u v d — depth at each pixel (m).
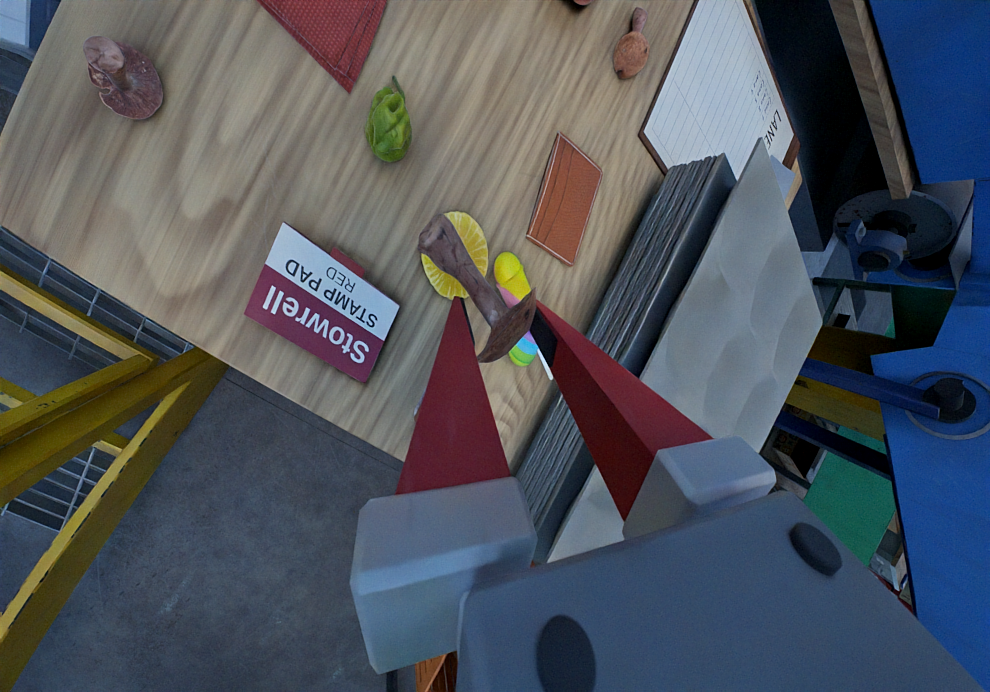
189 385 0.675
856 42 0.386
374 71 0.242
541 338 0.122
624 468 0.076
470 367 0.084
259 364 0.253
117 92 0.181
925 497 0.450
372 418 0.301
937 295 0.548
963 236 0.487
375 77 0.243
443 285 0.292
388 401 0.303
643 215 0.378
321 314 0.251
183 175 0.210
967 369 0.463
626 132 0.344
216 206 0.221
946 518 0.424
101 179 0.193
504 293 0.301
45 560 0.451
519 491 0.050
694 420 0.305
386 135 0.226
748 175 0.272
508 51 0.278
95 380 0.420
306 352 0.266
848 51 0.399
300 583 1.147
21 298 0.436
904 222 0.521
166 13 0.189
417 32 0.247
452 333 0.099
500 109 0.286
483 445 0.062
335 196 0.250
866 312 2.670
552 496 0.295
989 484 0.402
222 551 1.015
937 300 0.555
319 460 1.081
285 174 0.234
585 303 0.372
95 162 0.190
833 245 2.172
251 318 0.233
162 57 0.193
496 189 0.301
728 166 0.290
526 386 0.364
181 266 0.220
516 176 0.306
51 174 0.182
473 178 0.290
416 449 0.058
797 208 0.687
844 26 0.384
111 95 0.181
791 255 0.322
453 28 0.257
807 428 0.865
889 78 0.408
